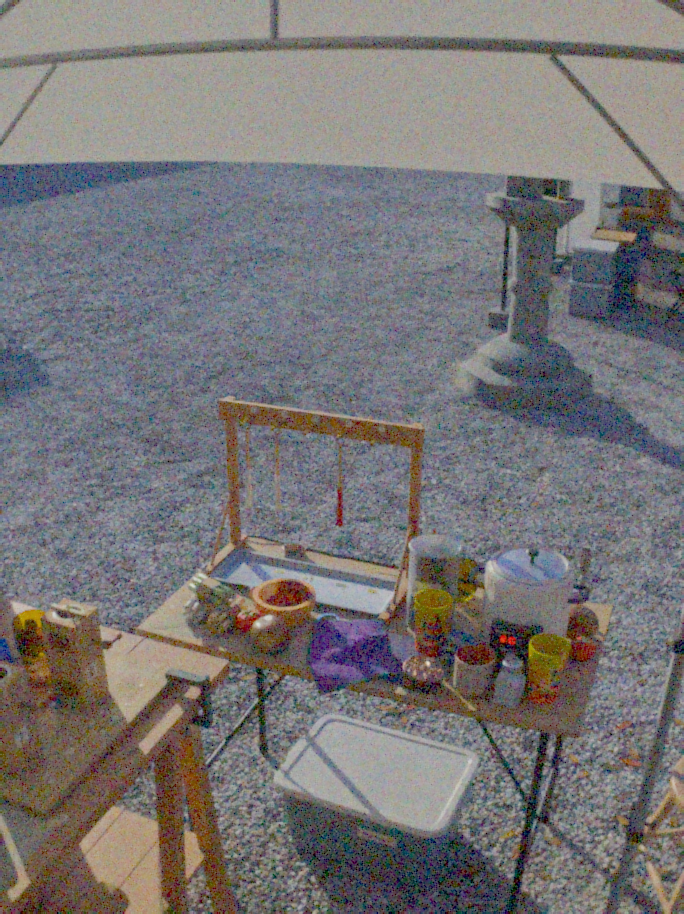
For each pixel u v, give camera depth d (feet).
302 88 4.620
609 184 58.361
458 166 4.466
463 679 5.999
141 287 27.645
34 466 15.246
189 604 6.808
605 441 16.432
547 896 7.114
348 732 7.924
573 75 4.003
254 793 8.324
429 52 4.299
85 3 4.858
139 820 6.660
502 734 9.123
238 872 7.411
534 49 3.995
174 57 4.812
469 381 18.658
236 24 4.614
